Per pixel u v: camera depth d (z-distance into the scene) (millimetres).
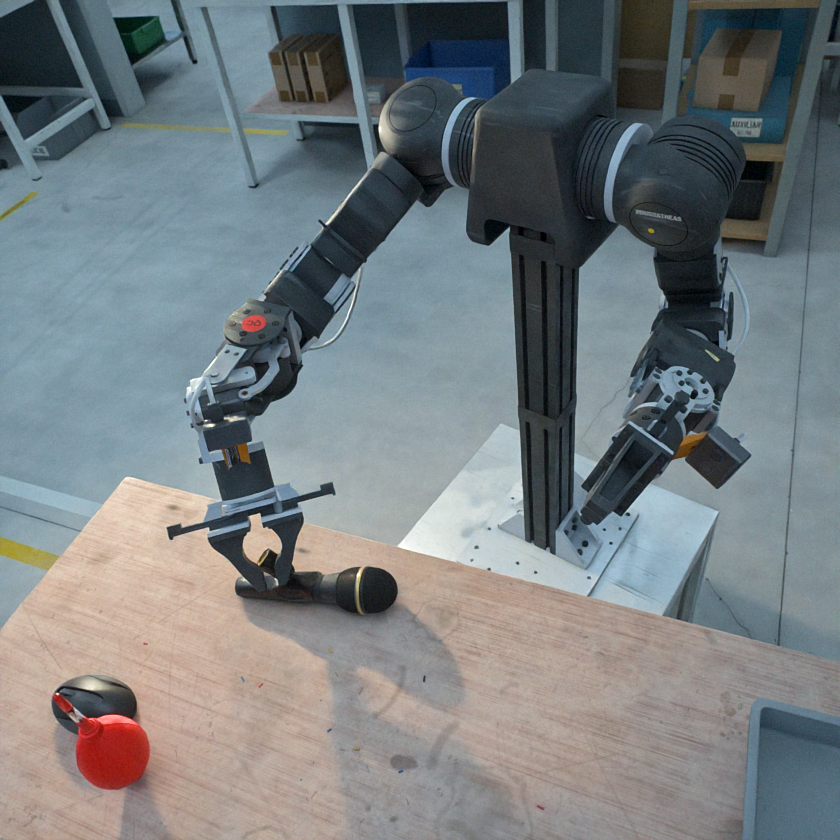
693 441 709
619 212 751
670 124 731
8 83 4445
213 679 788
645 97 3442
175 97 4406
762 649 732
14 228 3486
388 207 875
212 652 810
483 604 807
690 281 821
